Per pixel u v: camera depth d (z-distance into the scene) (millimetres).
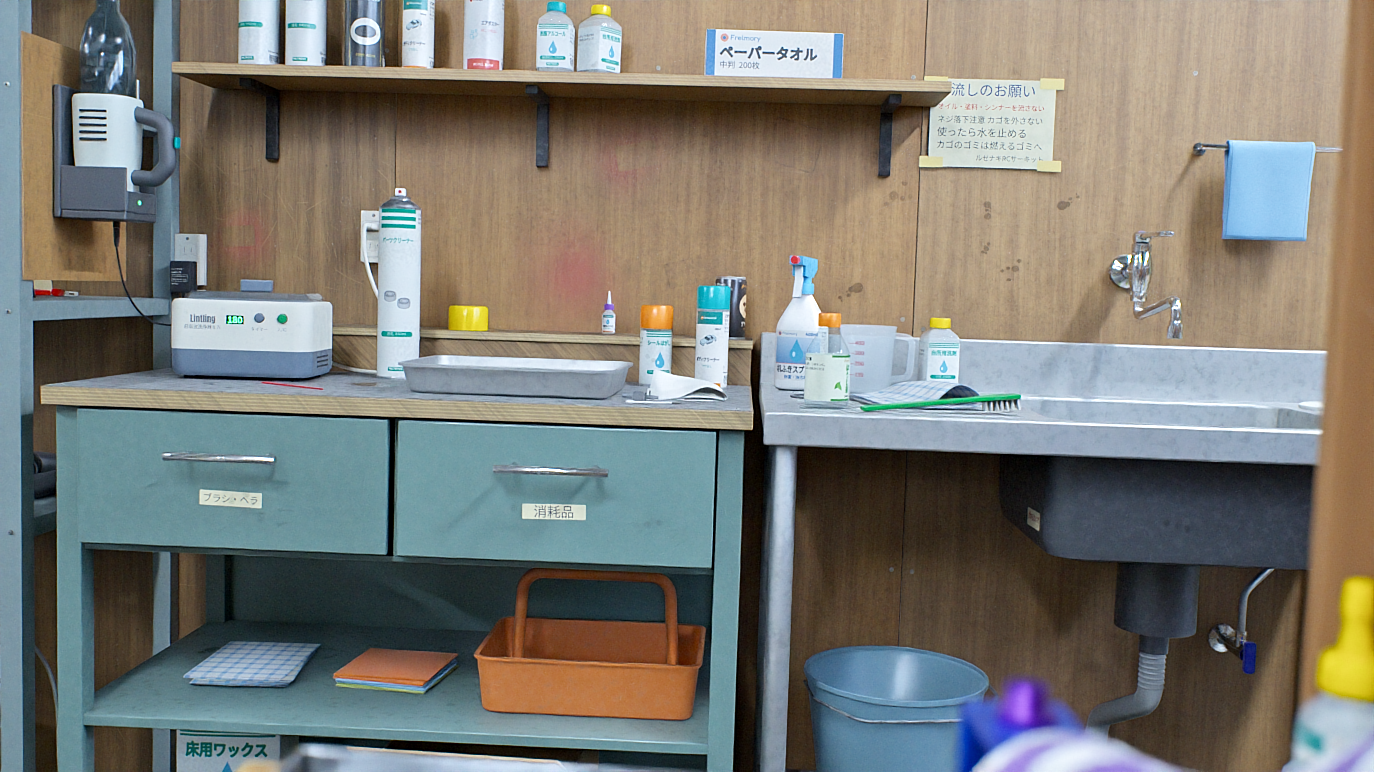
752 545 2219
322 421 1682
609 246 2193
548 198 2192
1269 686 2196
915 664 2047
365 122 2197
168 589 2235
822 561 2216
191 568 2269
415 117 2193
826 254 2177
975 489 2195
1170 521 1708
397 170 2201
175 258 2206
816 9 2148
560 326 2207
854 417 1645
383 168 2202
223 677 1885
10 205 1729
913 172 2161
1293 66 2119
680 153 2176
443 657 1992
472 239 2203
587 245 2195
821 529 2212
